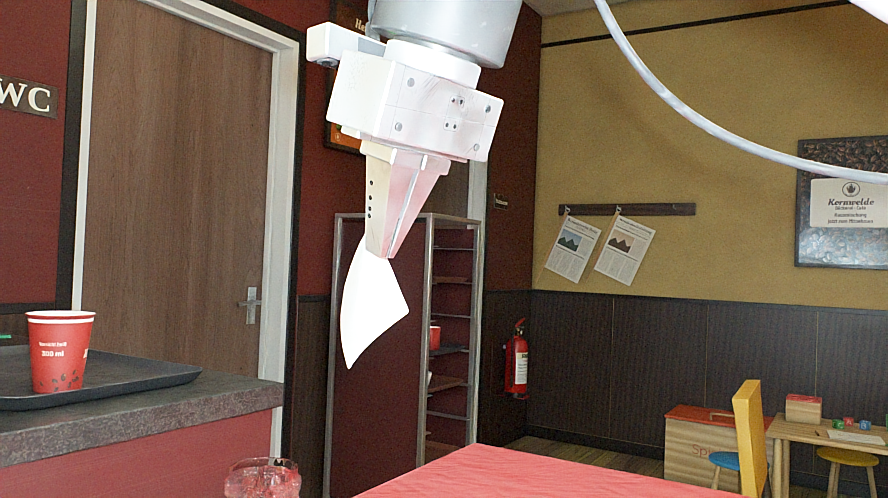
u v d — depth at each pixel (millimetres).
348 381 2859
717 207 4195
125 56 2236
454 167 4081
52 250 1941
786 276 3979
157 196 2351
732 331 4119
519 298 4656
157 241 2356
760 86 4092
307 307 2849
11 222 1845
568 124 4736
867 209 3759
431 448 2988
